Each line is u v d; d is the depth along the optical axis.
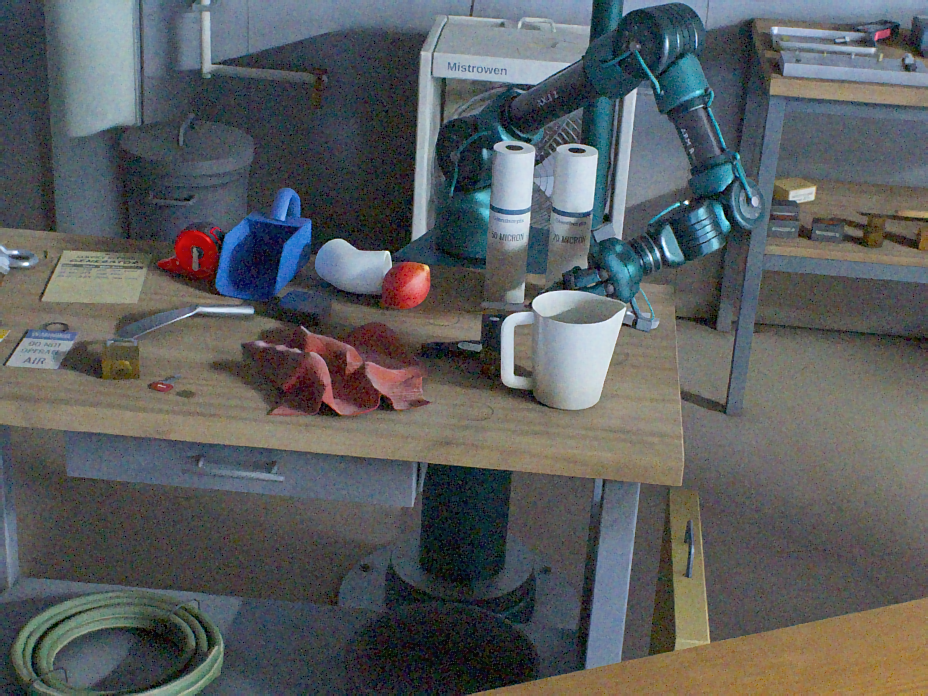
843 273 4.036
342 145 4.605
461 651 2.824
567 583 3.374
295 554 3.499
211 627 2.791
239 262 2.638
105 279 2.587
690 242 2.448
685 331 4.669
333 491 2.296
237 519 3.613
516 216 2.529
